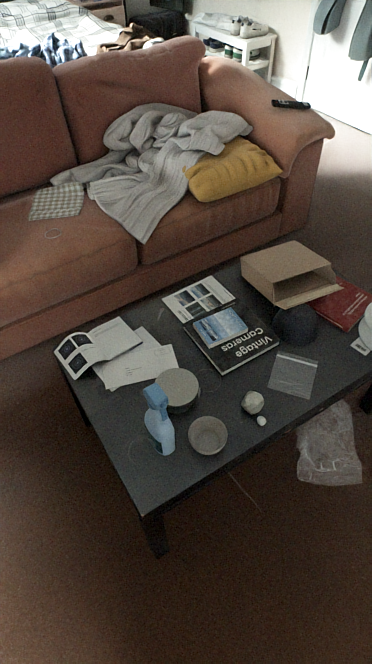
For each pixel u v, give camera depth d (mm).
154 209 1786
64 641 1185
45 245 1651
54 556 1330
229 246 2098
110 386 1208
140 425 1130
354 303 1381
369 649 1161
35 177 1906
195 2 3999
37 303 1674
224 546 1343
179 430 1119
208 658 1156
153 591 1264
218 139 1826
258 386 1205
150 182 1785
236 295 1443
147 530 1067
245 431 1114
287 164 1904
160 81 1989
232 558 1320
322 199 2612
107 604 1244
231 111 2092
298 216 2244
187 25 4239
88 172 1861
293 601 1241
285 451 1549
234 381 1217
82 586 1275
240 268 1532
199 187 1763
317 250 2294
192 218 1852
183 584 1275
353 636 1182
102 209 1797
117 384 1212
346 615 1216
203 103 2239
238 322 1302
